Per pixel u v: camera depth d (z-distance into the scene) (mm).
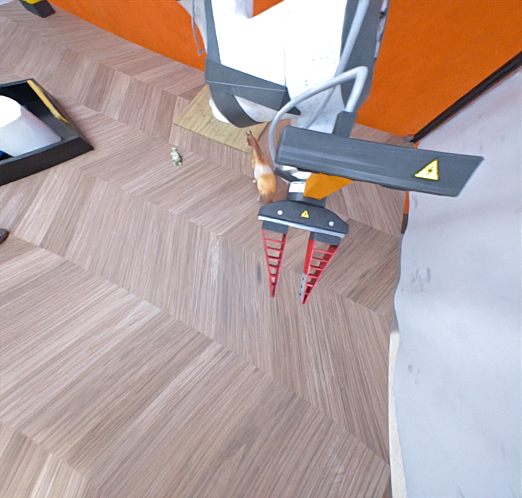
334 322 438
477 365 314
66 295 449
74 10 1166
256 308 444
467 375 319
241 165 613
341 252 504
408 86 717
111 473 352
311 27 145
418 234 482
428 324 380
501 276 321
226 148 641
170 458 355
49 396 386
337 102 176
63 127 646
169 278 466
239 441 362
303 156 123
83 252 488
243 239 512
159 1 880
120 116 686
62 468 356
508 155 396
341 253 503
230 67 183
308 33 147
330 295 460
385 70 705
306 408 380
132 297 448
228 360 404
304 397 386
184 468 352
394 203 570
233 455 357
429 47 629
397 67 687
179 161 598
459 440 304
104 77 764
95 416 374
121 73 779
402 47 647
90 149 614
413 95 732
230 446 360
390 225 540
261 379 394
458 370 329
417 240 476
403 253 501
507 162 393
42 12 869
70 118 659
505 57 607
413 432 354
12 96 654
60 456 360
